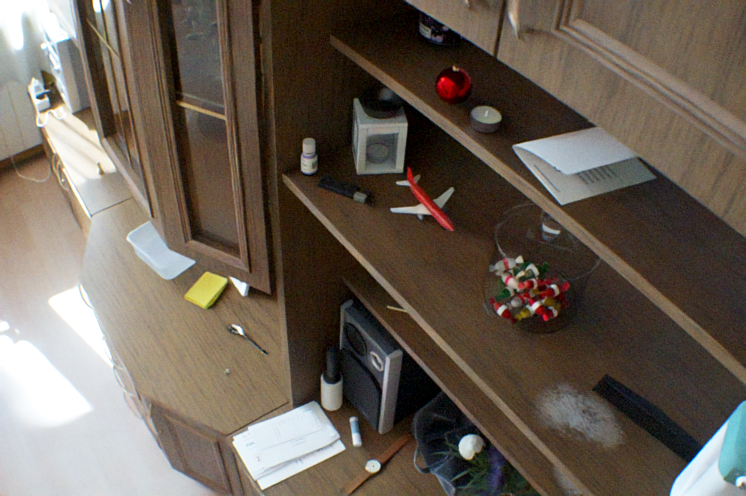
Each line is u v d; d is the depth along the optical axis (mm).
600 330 924
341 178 1099
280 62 954
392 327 1305
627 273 698
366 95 1066
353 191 1063
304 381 1561
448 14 583
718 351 633
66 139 2230
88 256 1870
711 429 823
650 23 423
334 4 944
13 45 2455
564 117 868
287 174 1097
